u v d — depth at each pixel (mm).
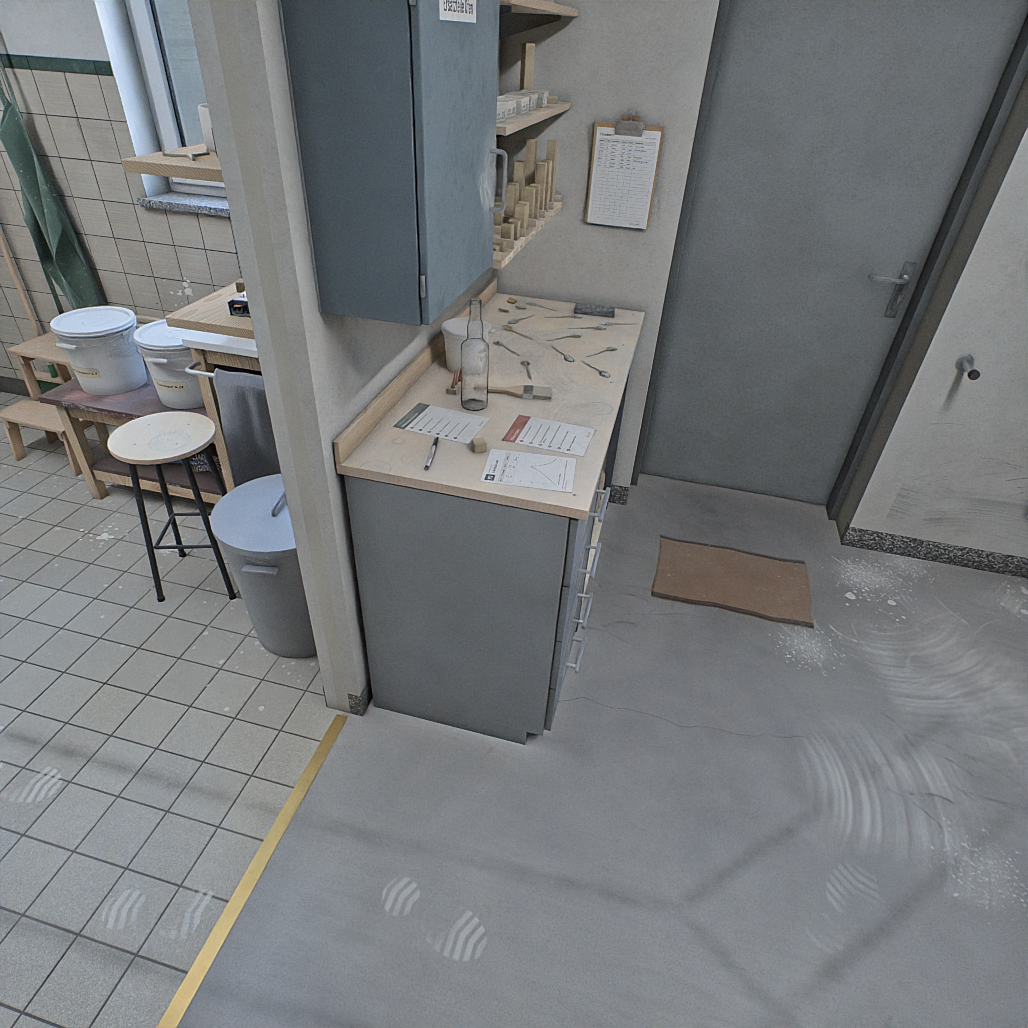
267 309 1280
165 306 3017
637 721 2051
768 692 2166
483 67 1305
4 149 2769
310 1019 1401
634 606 2467
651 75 2055
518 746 1960
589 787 1863
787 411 2849
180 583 2458
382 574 1691
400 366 1794
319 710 2032
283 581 1948
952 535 2679
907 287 2461
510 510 1465
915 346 2426
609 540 2785
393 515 1564
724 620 2428
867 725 2078
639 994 1464
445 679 1876
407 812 1780
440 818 1770
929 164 2234
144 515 2185
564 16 2025
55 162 2743
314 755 1904
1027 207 2005
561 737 1992
